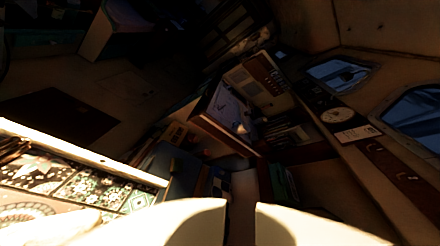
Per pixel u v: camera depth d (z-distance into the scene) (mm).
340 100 797
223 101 960
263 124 1173
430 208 352
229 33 3244
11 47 831
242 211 796
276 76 1170
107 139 1034
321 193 856
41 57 1037
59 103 954
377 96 664
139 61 1679
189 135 1251
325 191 854
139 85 1569
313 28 1305
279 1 1745
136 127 1252
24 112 812
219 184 901
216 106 838
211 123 721
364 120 622
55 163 220
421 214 363
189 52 3292
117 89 1338
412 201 376
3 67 860
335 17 1108
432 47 597
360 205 720
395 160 459
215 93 952
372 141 540
